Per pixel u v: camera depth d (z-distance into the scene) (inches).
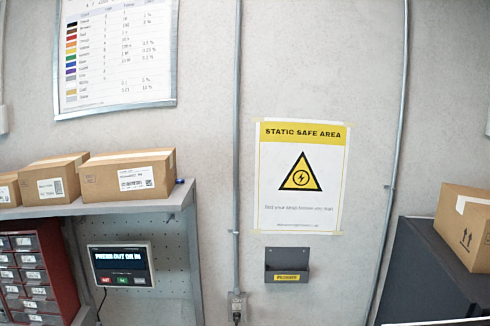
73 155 37.21
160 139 40.61
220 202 45.25
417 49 34.76
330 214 46.44
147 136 40.29
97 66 34.71
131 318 54.61
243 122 40.06
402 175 43.75
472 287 29.85
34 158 40.16
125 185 34.70
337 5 32.28
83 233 45.32
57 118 37.30
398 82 37.30
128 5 30.84
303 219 46.72
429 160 42.59
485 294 28.77
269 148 41.76
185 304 53.32
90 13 30.60
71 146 39.97
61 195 34.57
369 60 35.99
